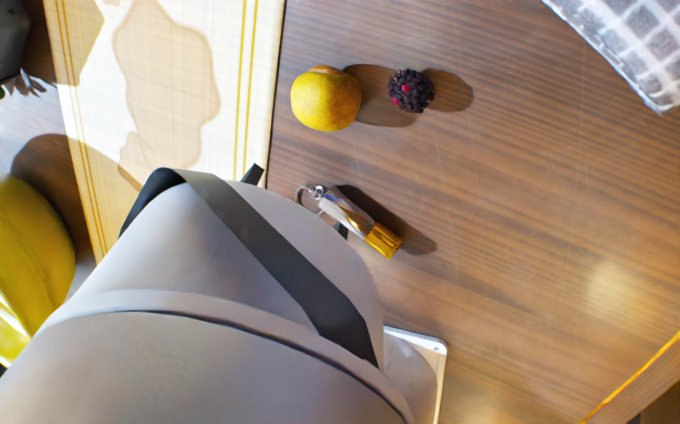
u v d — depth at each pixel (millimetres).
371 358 66
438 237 284
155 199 98
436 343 328
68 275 482
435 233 284
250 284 76
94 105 357
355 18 231
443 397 368
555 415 325
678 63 124
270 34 256
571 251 249
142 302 56
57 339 53
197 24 273
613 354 273
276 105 283
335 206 283
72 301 61
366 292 102
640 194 215
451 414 376
